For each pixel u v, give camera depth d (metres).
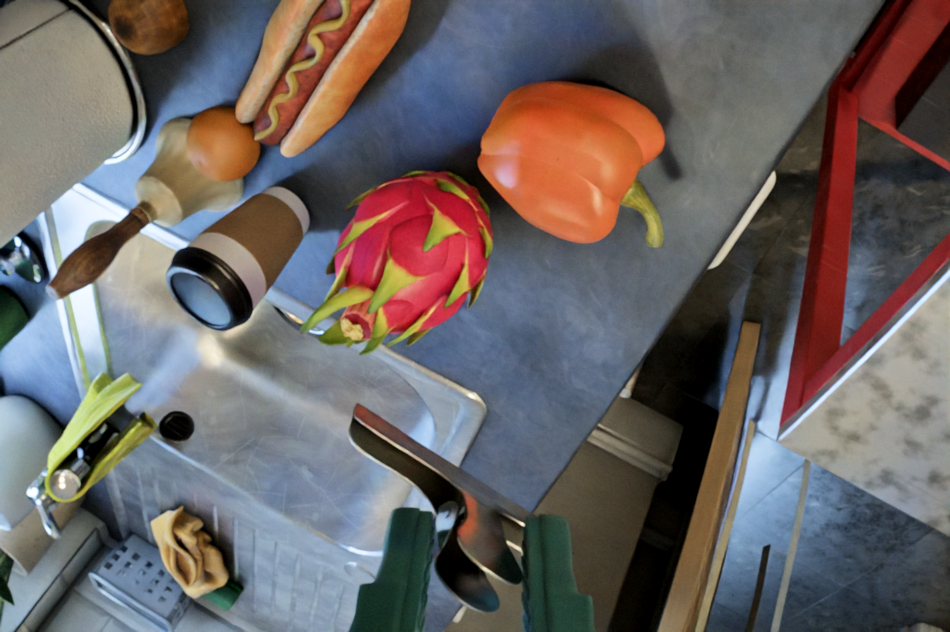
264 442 1.011
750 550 2.147
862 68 0.990
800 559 2.088
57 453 0.800
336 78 0.419
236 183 0.565
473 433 0.662
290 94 0.432
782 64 0.360
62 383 0.979
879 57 0.957
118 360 0.899
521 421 0.630
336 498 0.991
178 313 0.983
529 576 0.180
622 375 0.549
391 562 0.181
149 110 0.558
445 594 0.918
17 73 0.462
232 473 0.974
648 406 1.917
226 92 0.516
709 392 1.803
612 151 0.366
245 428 1.015
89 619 1.281
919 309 0.484
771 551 2.113
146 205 0.528
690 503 2.107
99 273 0.493
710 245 0.448
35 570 1.243
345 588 1.046
